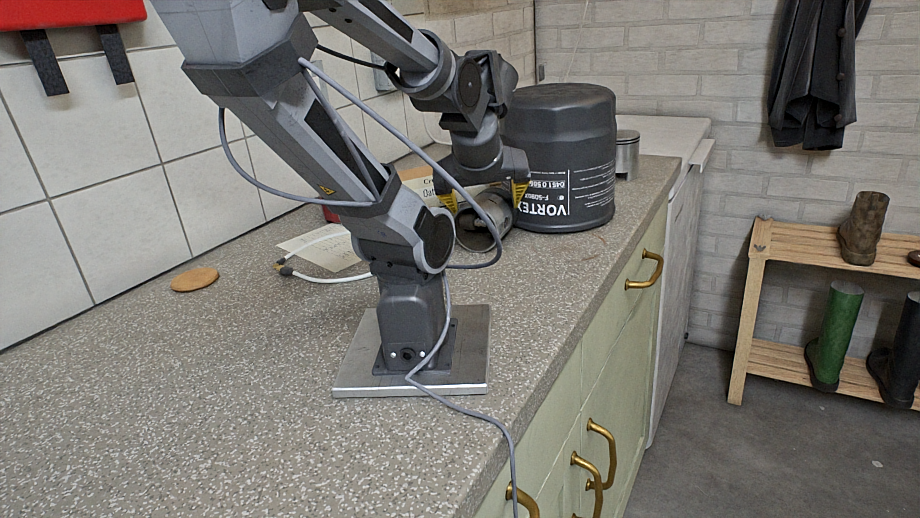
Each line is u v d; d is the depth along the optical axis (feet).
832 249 5.047
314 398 1.765
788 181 5.593
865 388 5.402
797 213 5.684
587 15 5.817
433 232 1.662
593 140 2.583
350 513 1.361
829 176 5.410
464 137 1.991
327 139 1.286
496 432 1.573
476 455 1.501
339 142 1.323
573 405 2.472
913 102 4.875
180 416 1.735
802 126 5.151
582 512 2.972
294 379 1.862
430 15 4.367
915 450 5.169
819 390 5.401
